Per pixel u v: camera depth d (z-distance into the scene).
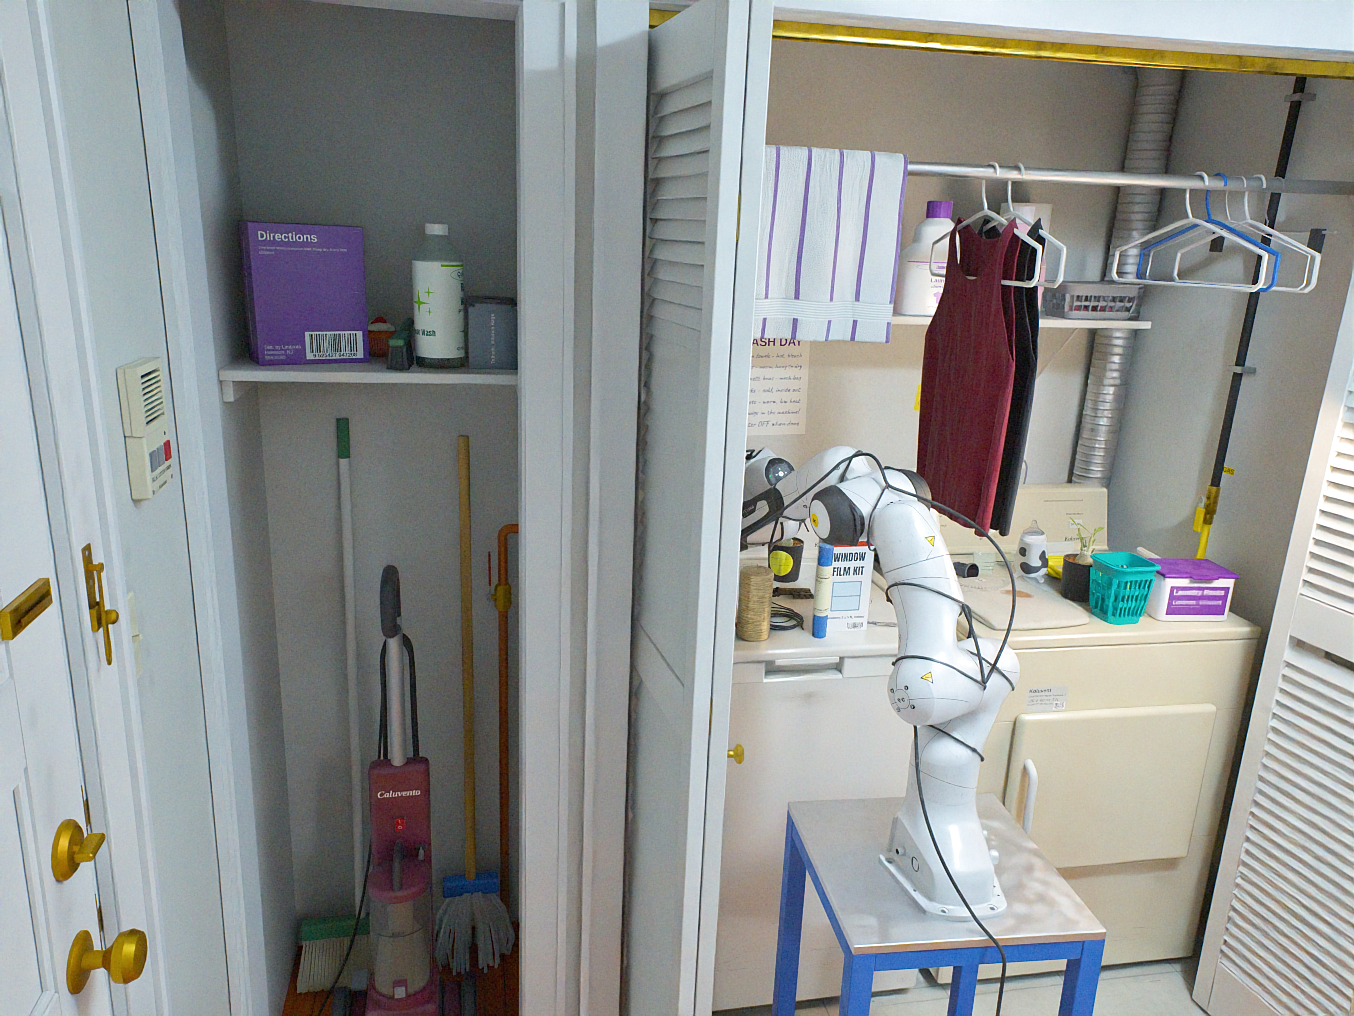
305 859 2.396
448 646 2.319
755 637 2.055
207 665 1.596
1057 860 2.296
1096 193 2.745
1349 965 2.021
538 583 1.679
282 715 2.283
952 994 2.011
